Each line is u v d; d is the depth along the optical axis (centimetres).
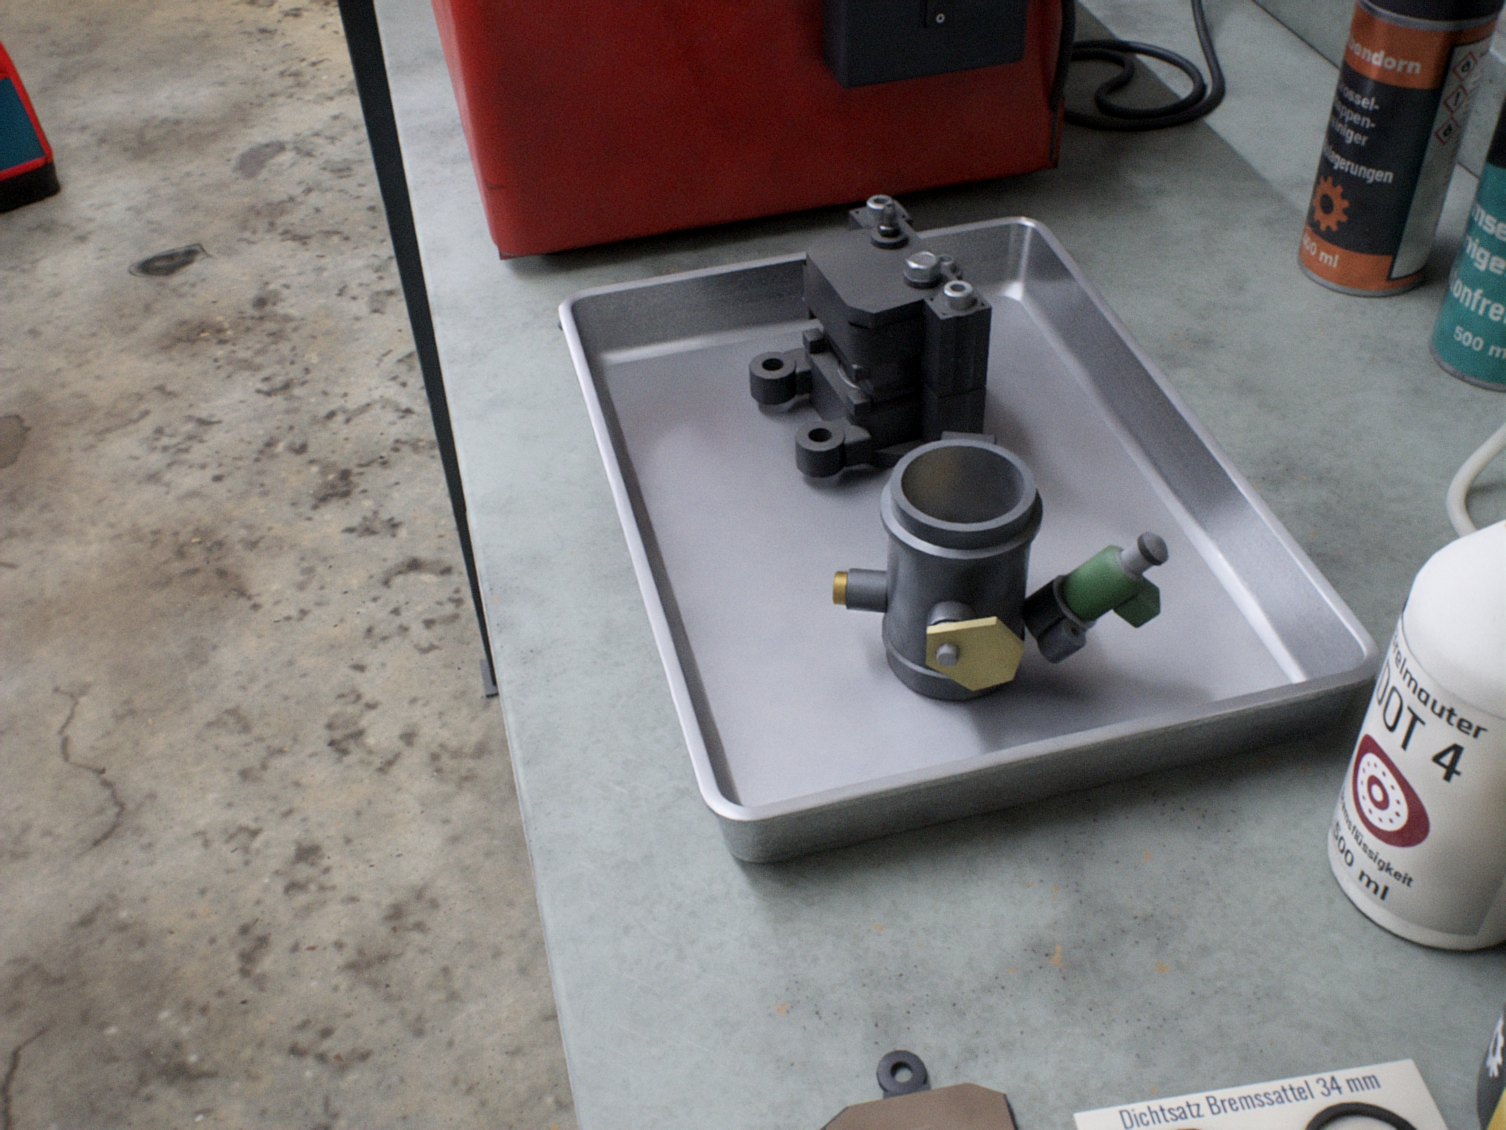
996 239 80.2
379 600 192.5
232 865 163.0
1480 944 51.0
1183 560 65.8
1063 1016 50.3
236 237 260.4
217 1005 150.5
